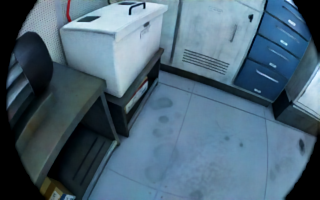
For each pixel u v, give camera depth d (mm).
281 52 665
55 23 403
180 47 940
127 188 567
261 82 877
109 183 568
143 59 653
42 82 253
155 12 533
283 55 669
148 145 747
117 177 598
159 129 823
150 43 665
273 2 486
